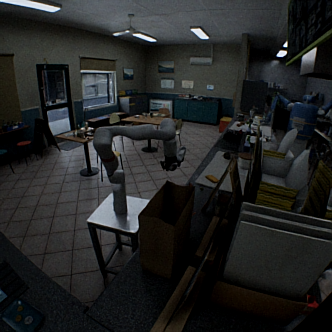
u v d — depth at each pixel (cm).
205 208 106.7
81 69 489.7
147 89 828.3
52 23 369.6
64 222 211.9
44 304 53.8
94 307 56.0
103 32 505.0
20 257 70.3
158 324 50.3
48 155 402.3
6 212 215.2
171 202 85.1
